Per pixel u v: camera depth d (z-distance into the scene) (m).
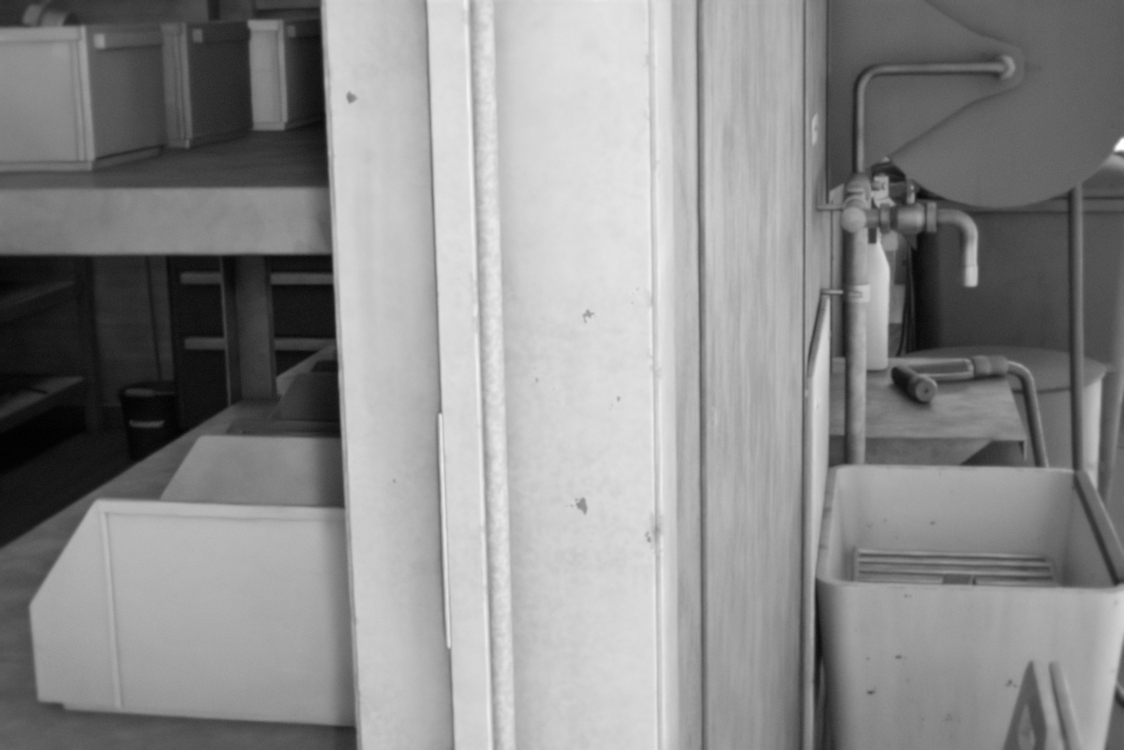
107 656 0.978
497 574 0.588
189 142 1.079
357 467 0.602
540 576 0.598
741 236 0.970
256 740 0.949
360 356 0.594
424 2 0.566
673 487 0.620
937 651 1.845
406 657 0.613
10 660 1.075
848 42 2.437
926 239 3.510
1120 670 3.317
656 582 0.595
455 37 0.552
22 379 5.340
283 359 4.642
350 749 0.935
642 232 0.569
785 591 1.501
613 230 0.571
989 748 1.867
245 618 0.958
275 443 1.092
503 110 0.569
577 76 0.563
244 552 0.950
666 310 0.593
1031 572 2.179
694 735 0.751
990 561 2.226
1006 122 2.443
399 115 0.575
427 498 0.600
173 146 1.081
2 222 0.850
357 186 0.582
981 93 2.421
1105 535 1.968
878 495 2.310
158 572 0.962
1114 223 3.438
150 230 0.838
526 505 0.594
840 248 3.467
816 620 1.944
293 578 0.948
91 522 0.964
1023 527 2.282
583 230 0.572
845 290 2.308
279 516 0.938
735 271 0.933
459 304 0.569
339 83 0.576
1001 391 2.641
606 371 0.580
